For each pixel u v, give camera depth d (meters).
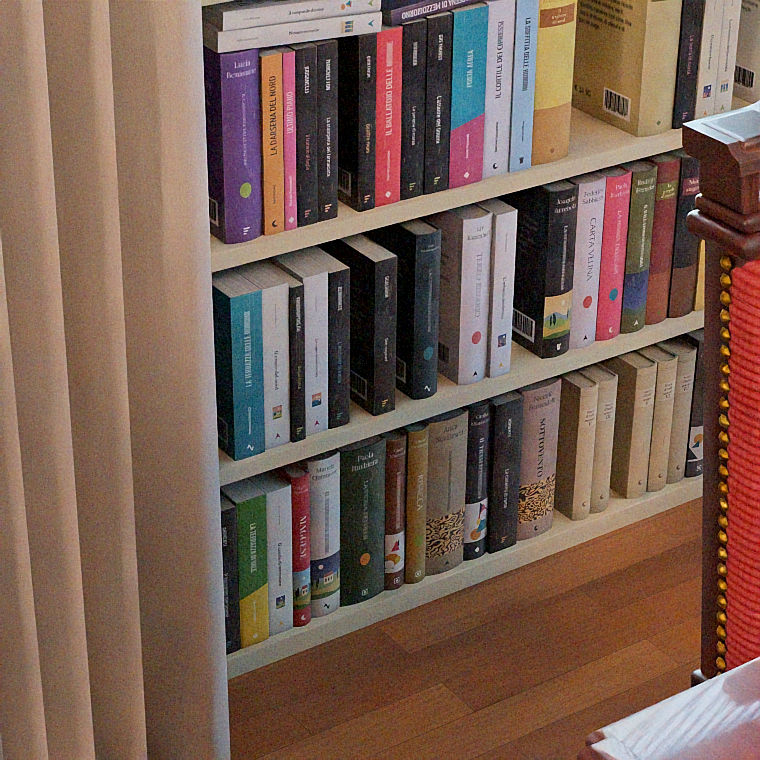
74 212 1.813
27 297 1.795
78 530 2.002
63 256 1.849
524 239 2.435
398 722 2.298
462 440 2.444
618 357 2.611
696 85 2.425
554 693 2.349
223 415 2.238
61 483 1.877
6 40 1.676
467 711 2.317
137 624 2.001
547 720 2.303
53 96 1.771
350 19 2.083
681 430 2.680
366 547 2.425
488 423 2.461
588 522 2.629
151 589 2.071
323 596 2.419
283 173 2.119
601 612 2.497
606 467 2.620
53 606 1.962
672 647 2.432
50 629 1.980
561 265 2.416
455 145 2.237
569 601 2.518
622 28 2.377
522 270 2.456
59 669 1.999
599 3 2.401
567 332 2.475
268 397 2.236
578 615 2.491
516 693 2.348
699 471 2.734
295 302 2.197
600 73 2.436
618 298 2.501
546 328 2.452
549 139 2.318
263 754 2.244
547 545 2.599
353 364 2.346
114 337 1.844
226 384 2.210
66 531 1.903
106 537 1.973
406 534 2.461
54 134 1.790
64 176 1.803
